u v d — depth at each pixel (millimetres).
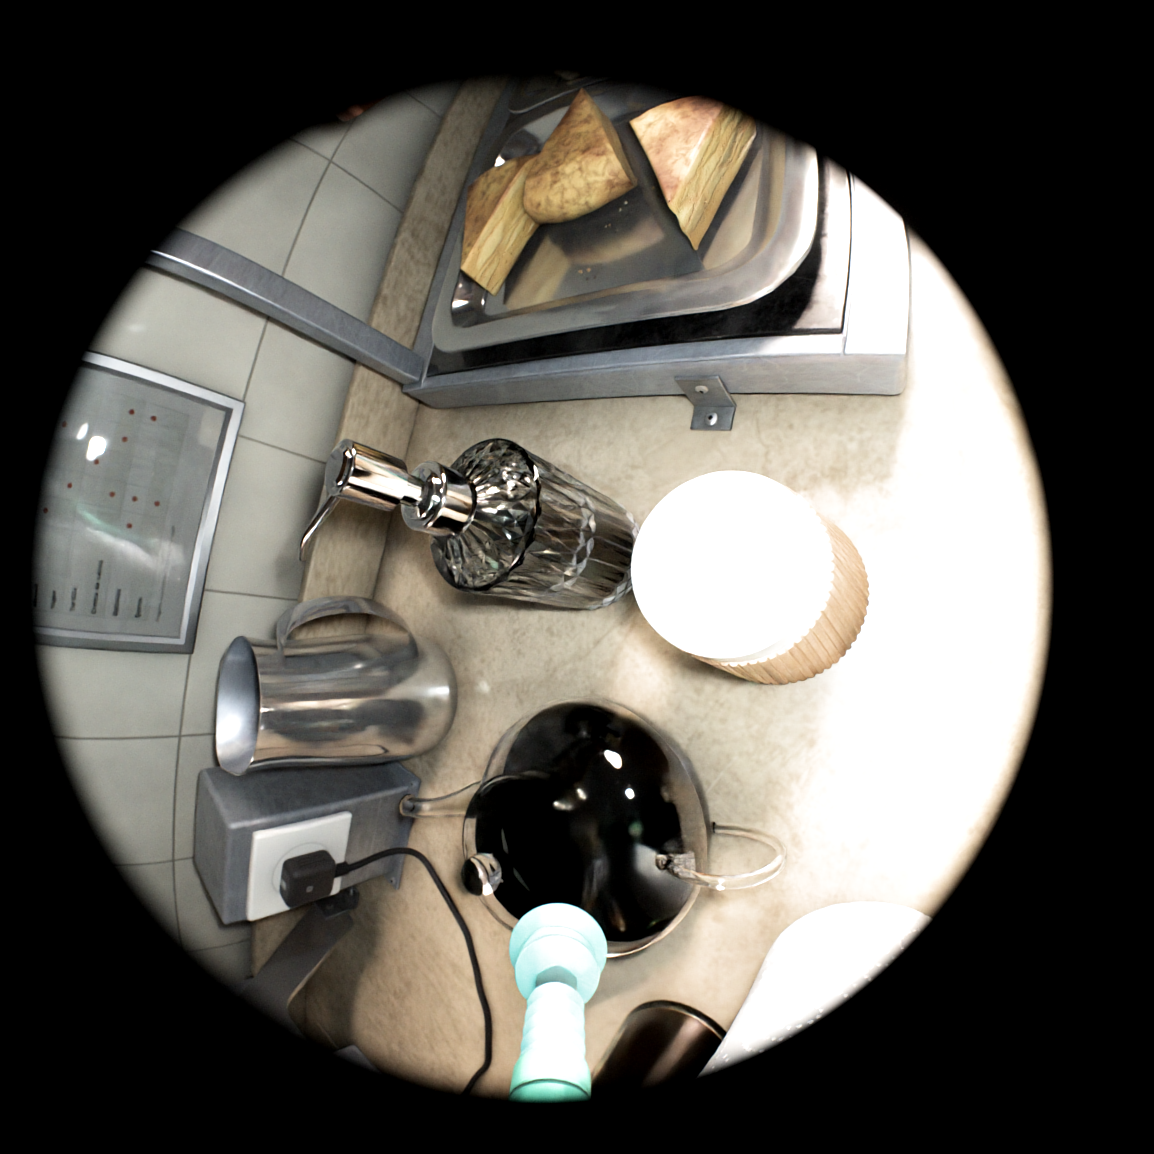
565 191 267
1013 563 181
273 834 315
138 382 313
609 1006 276
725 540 168
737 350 225
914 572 210
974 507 195
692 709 274
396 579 485
